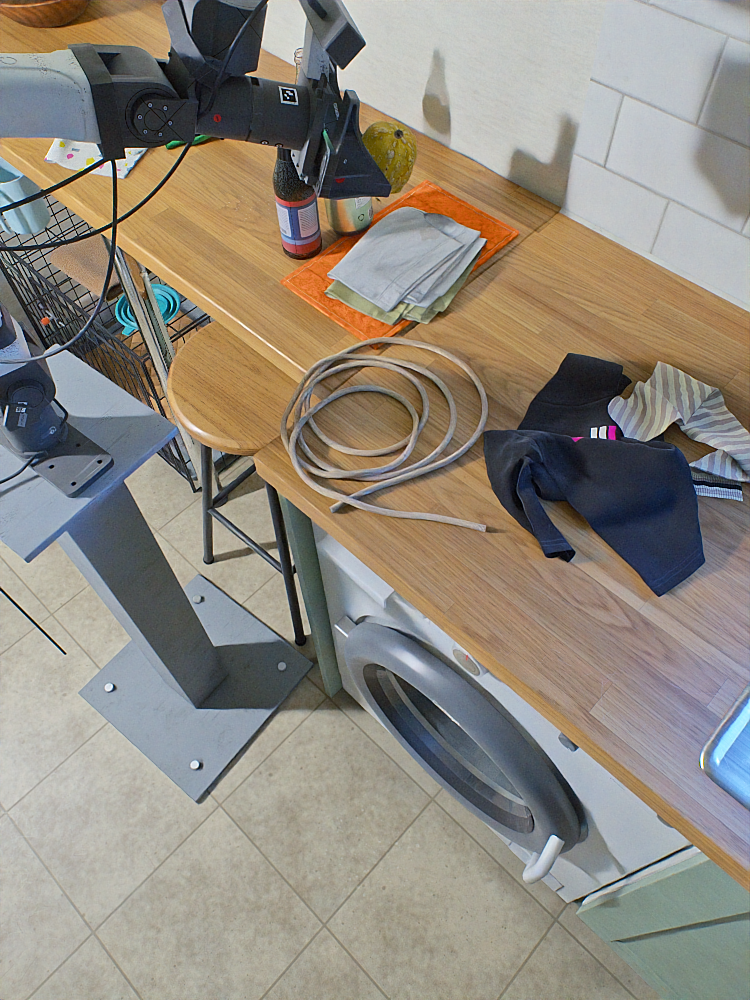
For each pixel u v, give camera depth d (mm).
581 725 722
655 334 988
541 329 997
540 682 745
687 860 826
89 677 1707
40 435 903
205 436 1236
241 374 1303
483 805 1258
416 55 1148
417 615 993
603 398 916
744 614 778
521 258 1071
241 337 1043
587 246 1081
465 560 819
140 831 1533
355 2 1168
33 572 1851
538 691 740
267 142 747
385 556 823
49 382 847
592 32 934
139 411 973
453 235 1077
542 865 1022
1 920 1457
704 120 896
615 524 832
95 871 1497
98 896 1474
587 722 724
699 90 879
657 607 784
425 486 871
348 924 1438
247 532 1897
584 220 1105
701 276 1029
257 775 1585
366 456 895
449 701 994
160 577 1246
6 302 2027
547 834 1039
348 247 1086
